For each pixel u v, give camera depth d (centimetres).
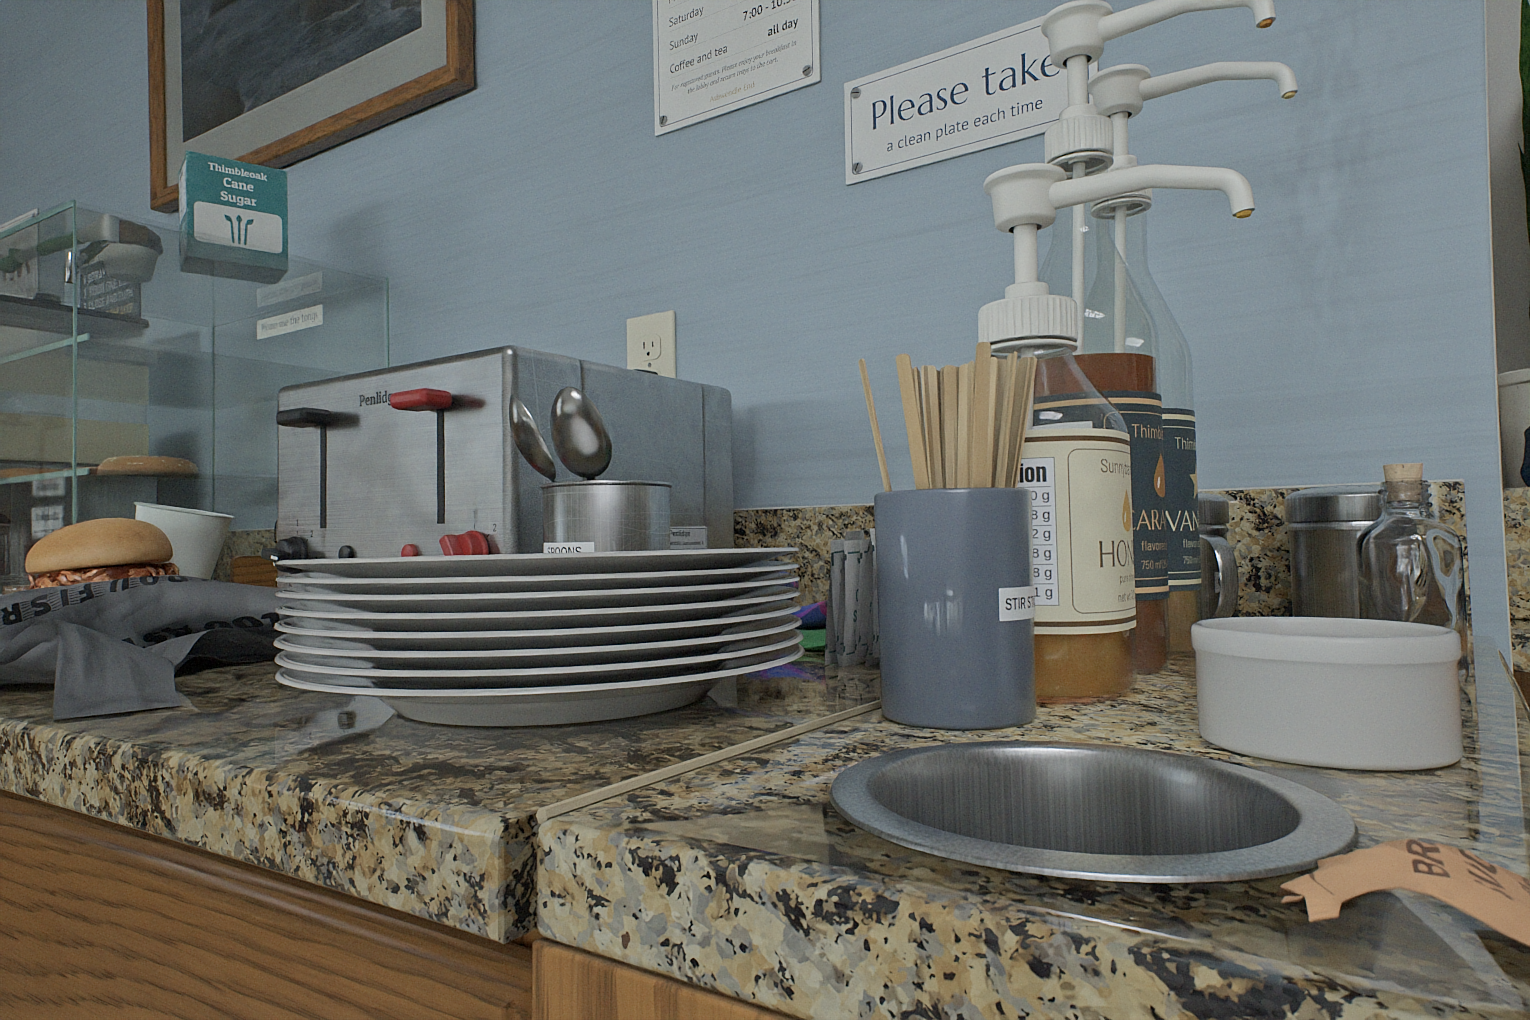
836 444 94.3
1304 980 15.7
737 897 21.2
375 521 76.2
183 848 39.5
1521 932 15.4
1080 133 51.0
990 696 35.3
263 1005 34.2
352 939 32.0
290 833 30.0
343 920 32.7
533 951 24.8
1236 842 27.6
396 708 39.4
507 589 34.8
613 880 23.3
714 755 31.3
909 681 36.2
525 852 25.4
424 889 26.3
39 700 48.3
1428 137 68.1
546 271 118.4
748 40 101.1
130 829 42.4
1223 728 31.5
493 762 31.8
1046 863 20.6
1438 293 67.5
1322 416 71.1
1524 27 107.9
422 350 131.9
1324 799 25.4
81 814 45.2
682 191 106.3
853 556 53.5
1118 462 41.4
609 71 113.0
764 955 20.8
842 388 94.1
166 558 91.1
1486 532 65.7
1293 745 29.6
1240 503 70.8
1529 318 111.7
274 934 34.0
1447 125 67.6
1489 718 37.0
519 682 35.4
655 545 62.3
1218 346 75.1
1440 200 67.6
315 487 81.0
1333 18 71.6
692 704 42.0
